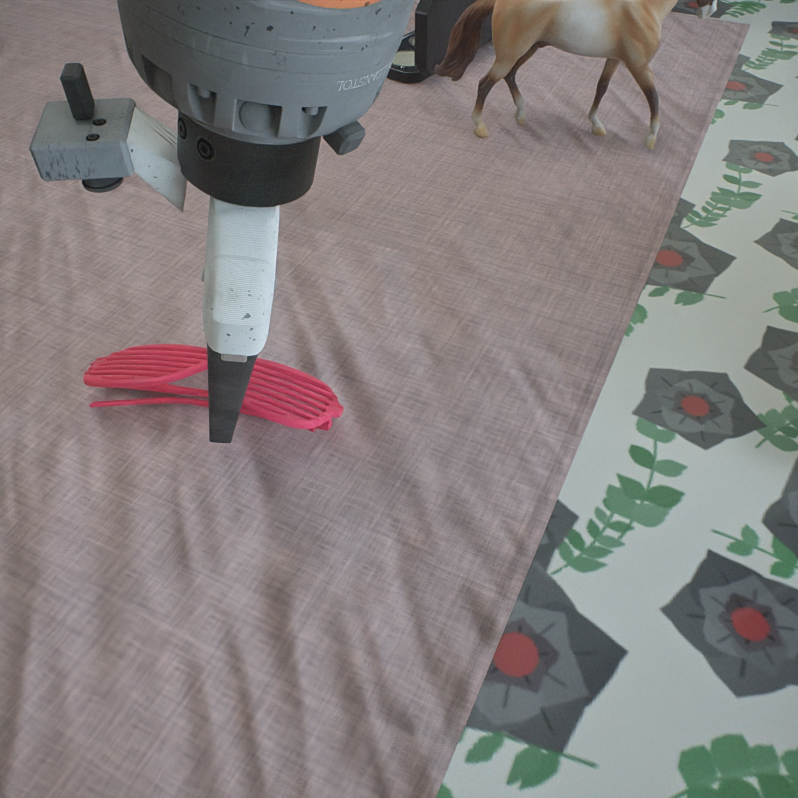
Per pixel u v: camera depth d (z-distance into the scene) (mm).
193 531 371
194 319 487
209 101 253
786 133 679
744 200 596
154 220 570
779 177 622
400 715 307
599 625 337
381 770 292
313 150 299
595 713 310
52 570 355
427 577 353
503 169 628
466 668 322
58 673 319
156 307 495
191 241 550
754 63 792
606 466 403
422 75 746
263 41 228
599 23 580
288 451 408
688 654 328
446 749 298
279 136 261
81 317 488
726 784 290
